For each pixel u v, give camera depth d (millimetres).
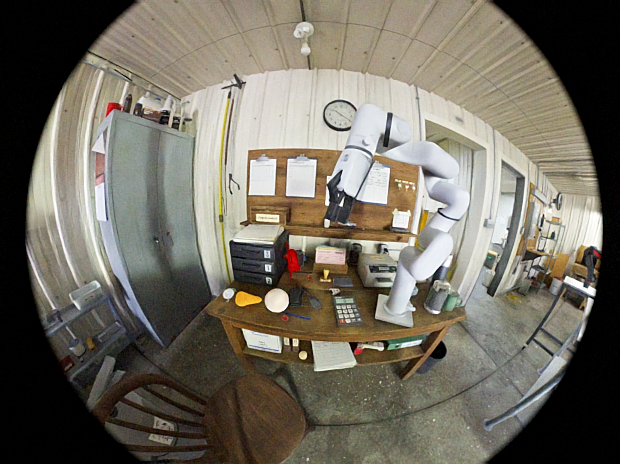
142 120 427
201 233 1238
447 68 451
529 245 978
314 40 527
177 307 884
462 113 779
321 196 1063
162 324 684
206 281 1384
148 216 657
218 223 1200
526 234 902
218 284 1372
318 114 941
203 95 888
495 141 779
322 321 525
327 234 1131
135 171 499
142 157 525
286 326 486
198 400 242
